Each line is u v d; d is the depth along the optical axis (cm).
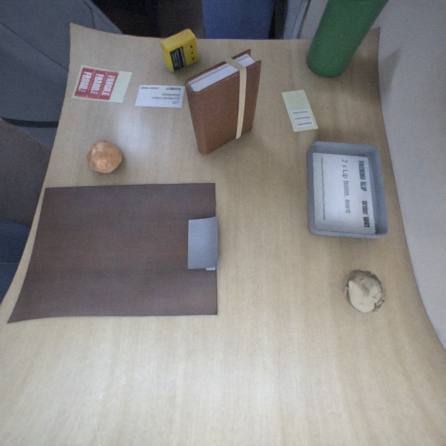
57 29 68.8
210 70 32.0
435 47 41.2
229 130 42.0
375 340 36.4
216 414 33.9
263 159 45.2
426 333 36.8
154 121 47.8
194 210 42.2
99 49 53.2
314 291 38.5
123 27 174.5
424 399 34.9
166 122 47.7
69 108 48.9
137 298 38.1
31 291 38.5
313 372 35.2
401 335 36.6
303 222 41.7
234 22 139.4
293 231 41.3
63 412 34.5
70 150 46.1
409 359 35.8
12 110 75.1
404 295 38.2
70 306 37.8
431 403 34.8
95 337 36.8
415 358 35.9
